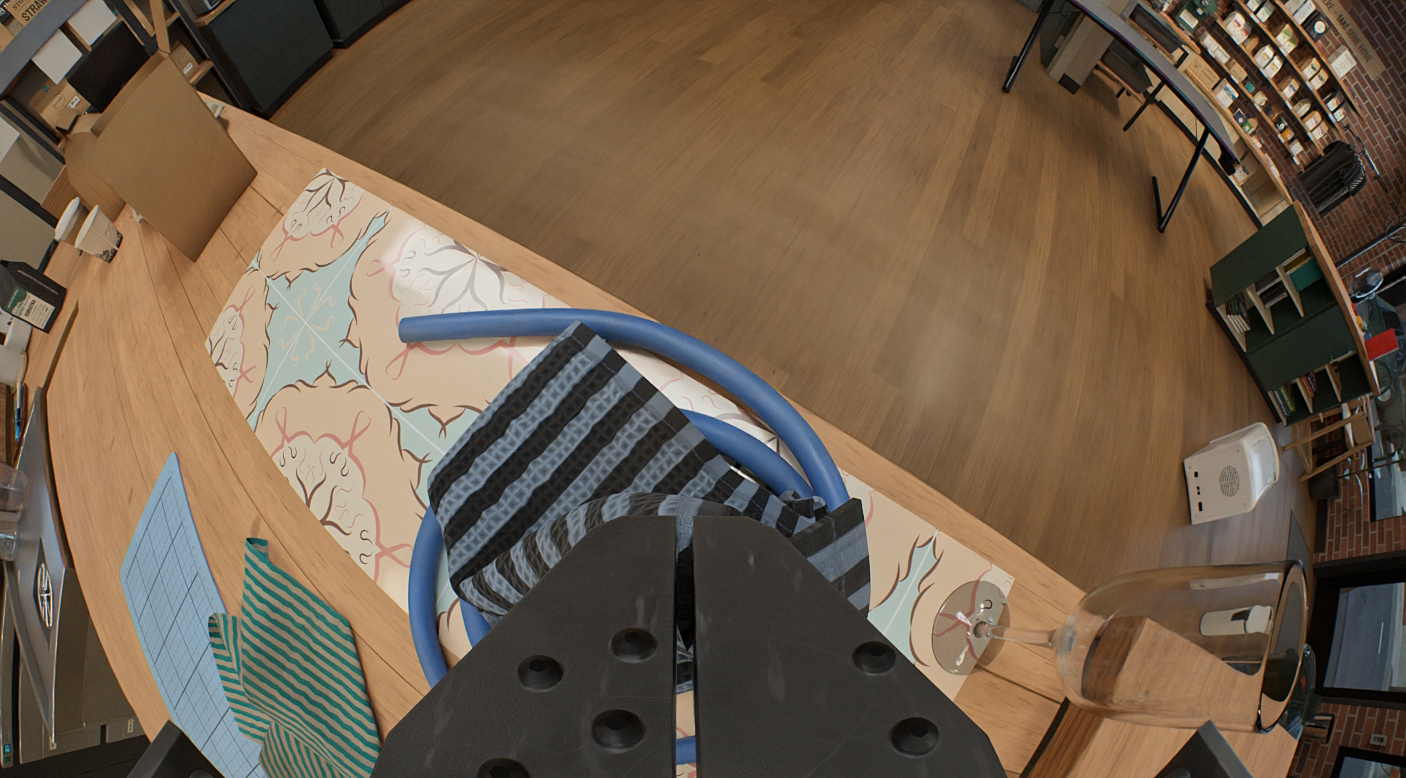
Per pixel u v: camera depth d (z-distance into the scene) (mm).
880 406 1211
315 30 1300
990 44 1821
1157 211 1578
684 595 92
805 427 256
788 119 1451
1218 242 1700
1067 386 1271
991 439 1209
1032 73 1792
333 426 259
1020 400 1245
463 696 51
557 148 1369
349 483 251
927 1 1895
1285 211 788
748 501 251
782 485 253
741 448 256
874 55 1621
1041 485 1185
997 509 1161
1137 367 1323
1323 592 998
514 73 1478
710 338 1229
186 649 191
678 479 249
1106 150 1683
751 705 54
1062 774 187
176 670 181
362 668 223
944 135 1506
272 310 276
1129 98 2015
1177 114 1982
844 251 1320
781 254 1303
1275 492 1264
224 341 267
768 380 1210
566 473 240
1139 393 1296
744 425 275
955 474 1179
